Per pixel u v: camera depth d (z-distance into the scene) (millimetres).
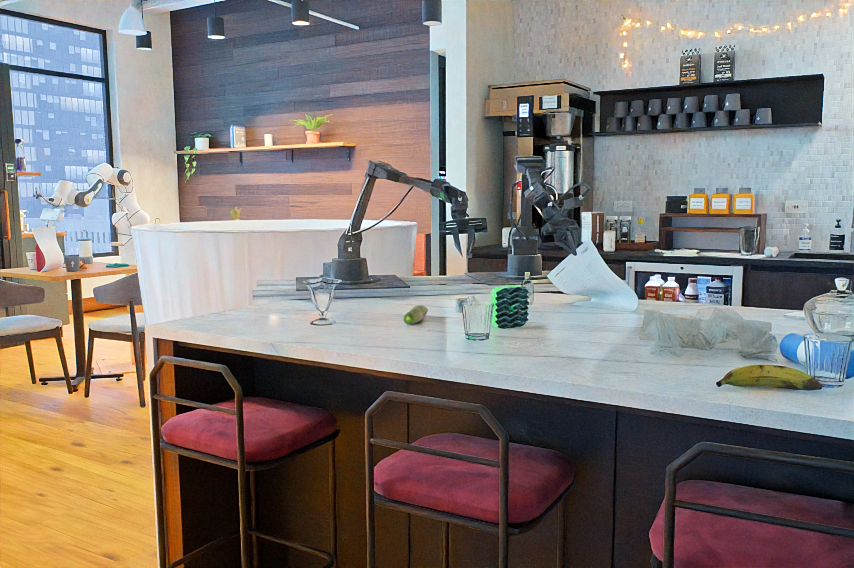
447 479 1459
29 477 3162
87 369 4382
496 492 1399
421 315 1991
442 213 7068
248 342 1769
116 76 7788
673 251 4179
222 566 2132
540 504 1394
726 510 1133
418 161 6807
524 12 4890
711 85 4261
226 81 7969
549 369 1448
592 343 1696
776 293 3674
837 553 1140
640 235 4430
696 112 4246
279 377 2141
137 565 2403
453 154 4518
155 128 8242
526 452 1579
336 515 1985
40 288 4290
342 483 2058
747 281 3739
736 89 4261
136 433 3740
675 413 1252
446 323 1970
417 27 6660
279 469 2182
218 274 3287
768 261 3660
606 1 4601
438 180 2356
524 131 4429
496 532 1370
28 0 6951
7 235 5771
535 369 1448
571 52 4753
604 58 4646
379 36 6883
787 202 4185
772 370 1290
